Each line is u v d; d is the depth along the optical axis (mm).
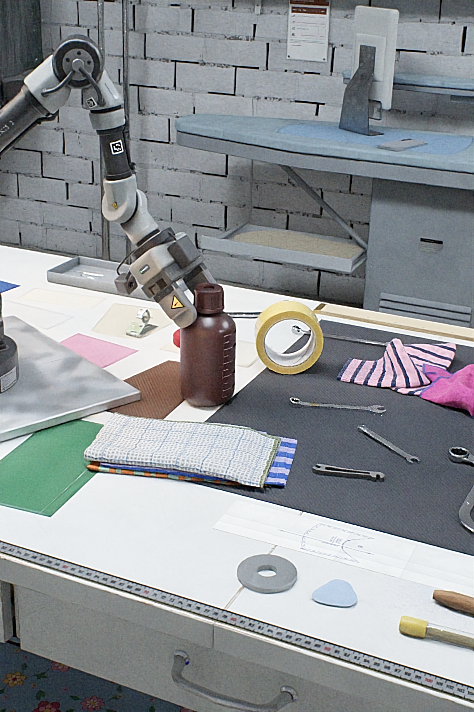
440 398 1510
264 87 3856
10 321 1745
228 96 3929
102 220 3947
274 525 1205
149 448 1329
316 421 1459
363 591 1091
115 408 1481
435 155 3092
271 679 1100
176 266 1434
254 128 3423
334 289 4013
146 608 1066
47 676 1708
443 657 996
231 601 1071
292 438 1409
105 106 1380
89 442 1385
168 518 1214
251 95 3889
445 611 1062
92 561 1129
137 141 4165
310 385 1572
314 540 1178
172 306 1433
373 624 1040
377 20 3265
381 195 3286
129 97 3928
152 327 1775
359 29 3337
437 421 1469
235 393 1541
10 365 1488
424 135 3382
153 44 3991
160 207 4223
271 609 1059
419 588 1099
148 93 4069
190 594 1079
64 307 1862
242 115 3931
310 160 3236
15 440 1385
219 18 3842
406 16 3552
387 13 3227
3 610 1247
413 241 3293
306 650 1000
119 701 1656
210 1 3834
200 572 1115
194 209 4159
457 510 1246
